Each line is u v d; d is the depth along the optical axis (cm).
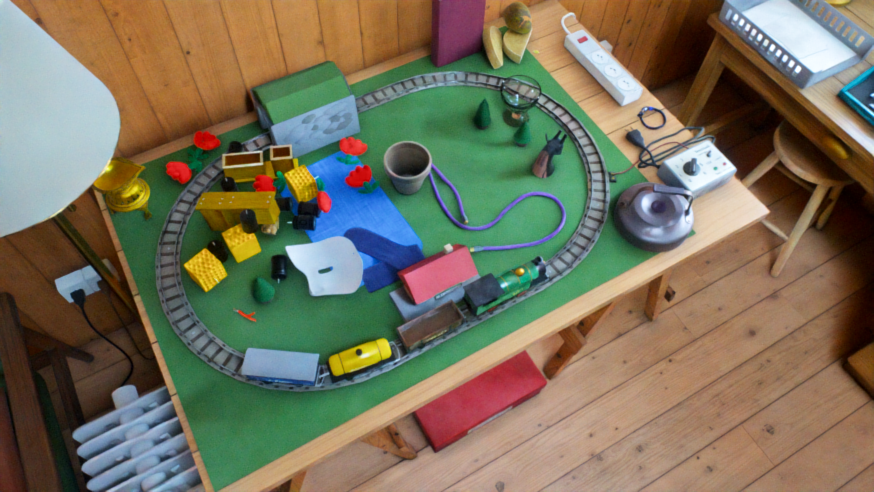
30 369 150.2
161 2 139.6
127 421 143.7
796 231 219.7
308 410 132.4
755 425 206.2
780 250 240.9
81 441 144.6
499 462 198.5
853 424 207.1
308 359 129.5
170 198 159.2
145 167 148.7
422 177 153.3
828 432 205.6
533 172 165.6
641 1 228.3
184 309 143.3
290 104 157.6
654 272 151.4
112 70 145.8
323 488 193.5
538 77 183.7
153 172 163.3
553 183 164.1
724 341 221.2
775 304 229.0
